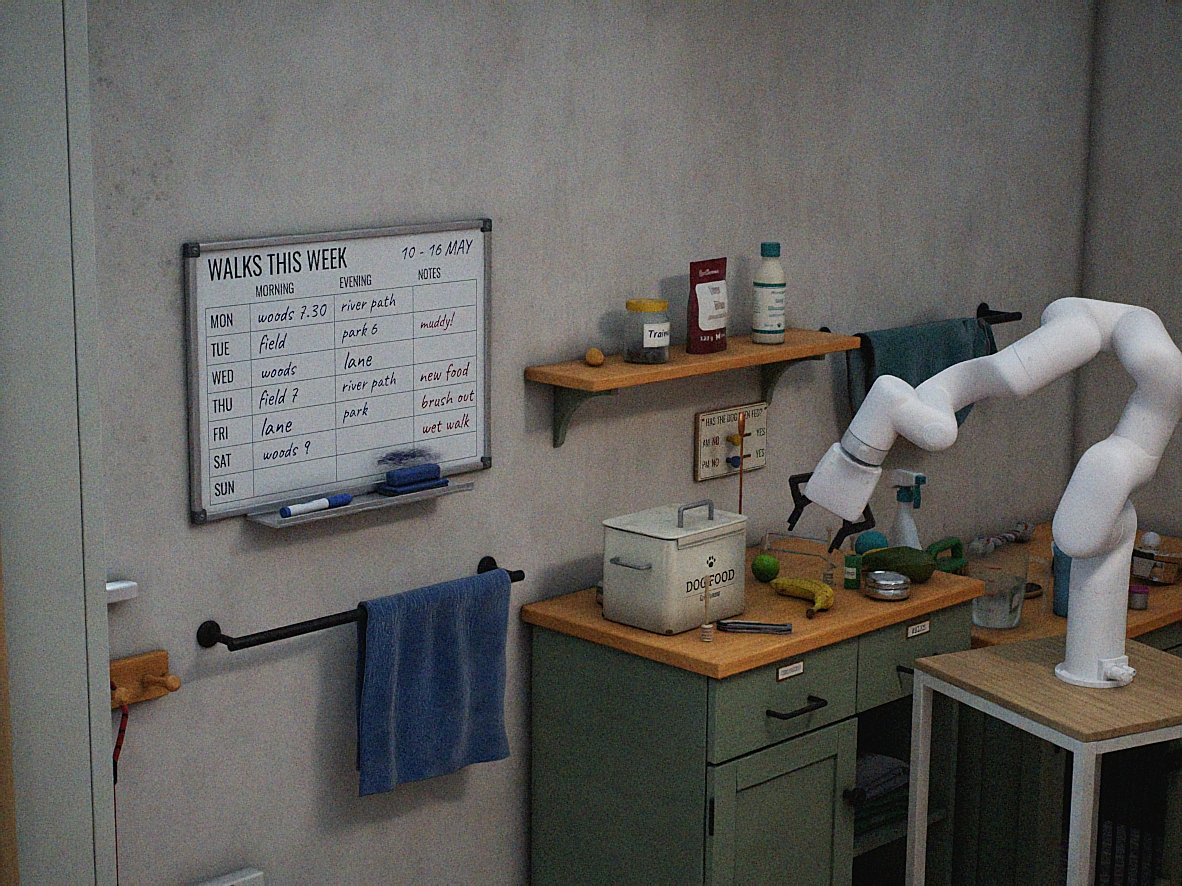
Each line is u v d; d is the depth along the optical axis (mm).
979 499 4751
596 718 3684
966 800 4126
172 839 3304
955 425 3413
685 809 3561
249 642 3249
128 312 3110
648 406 3934
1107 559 3491
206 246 3171
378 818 3604
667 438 3984
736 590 3698
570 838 3771
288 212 3288
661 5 3806
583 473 3837
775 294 3956
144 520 3182
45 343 1504
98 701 1579
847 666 3722
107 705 1585
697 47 3888
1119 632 3508
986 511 4778
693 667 3488
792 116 4105
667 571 3566
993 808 4084
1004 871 4085
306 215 3314
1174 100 4697
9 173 1465
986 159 4582
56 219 1496
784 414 4220
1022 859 4035
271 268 3267
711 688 3485
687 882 3580
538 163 3648
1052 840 4052
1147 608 4232
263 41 3210
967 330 4443
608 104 3747
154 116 3093
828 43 4150
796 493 3525
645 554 3591
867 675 3768
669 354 3848
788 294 4175
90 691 1573
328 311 3358
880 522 4499
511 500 3719
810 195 4179
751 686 3540
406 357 3486
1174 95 4695
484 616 3582
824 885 3780
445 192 3509
